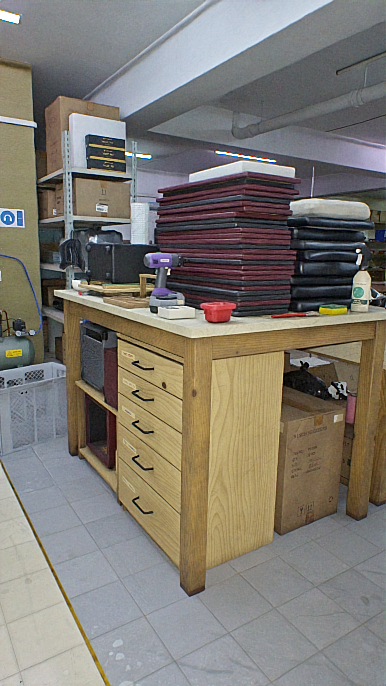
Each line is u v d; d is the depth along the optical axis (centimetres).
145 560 179.0
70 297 231.1
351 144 597.4
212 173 169.7
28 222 398.6
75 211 355.5
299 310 177.3
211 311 145.5
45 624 147.6
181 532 160.7
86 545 187.4
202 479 153.8
